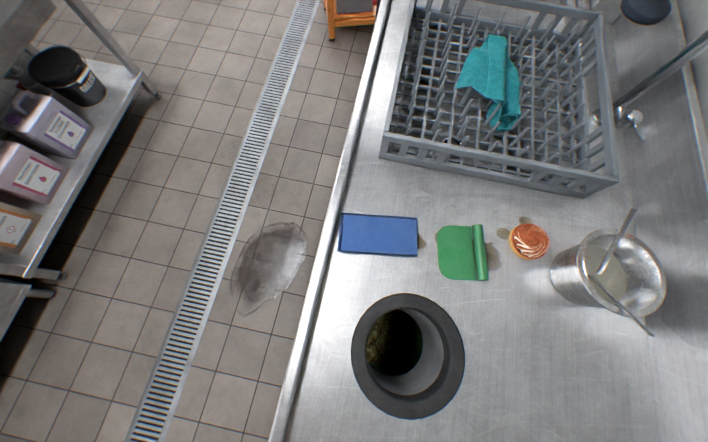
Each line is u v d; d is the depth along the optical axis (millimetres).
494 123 711
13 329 1356
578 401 555
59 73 1344
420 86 769
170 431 1247
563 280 585
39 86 1434
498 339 586
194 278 1453
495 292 616
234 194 1600
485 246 647
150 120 1741
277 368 1336
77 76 1377
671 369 540
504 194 690
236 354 1350
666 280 581
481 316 599
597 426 542
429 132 724
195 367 1328
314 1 2097
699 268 529
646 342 593
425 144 616
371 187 686
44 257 1465
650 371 575
